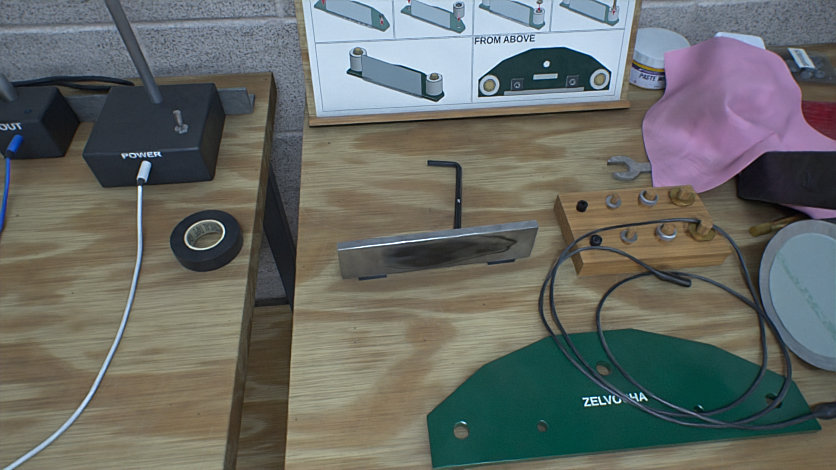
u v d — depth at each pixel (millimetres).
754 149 615
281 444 1035
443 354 505
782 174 565
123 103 652
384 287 552
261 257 1155
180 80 776
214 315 529
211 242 587
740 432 453
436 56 686
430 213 618
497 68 701
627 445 444
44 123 633
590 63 710
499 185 648
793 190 548
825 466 445
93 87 752
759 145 617
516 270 568
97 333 515
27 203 620
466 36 677
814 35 858
